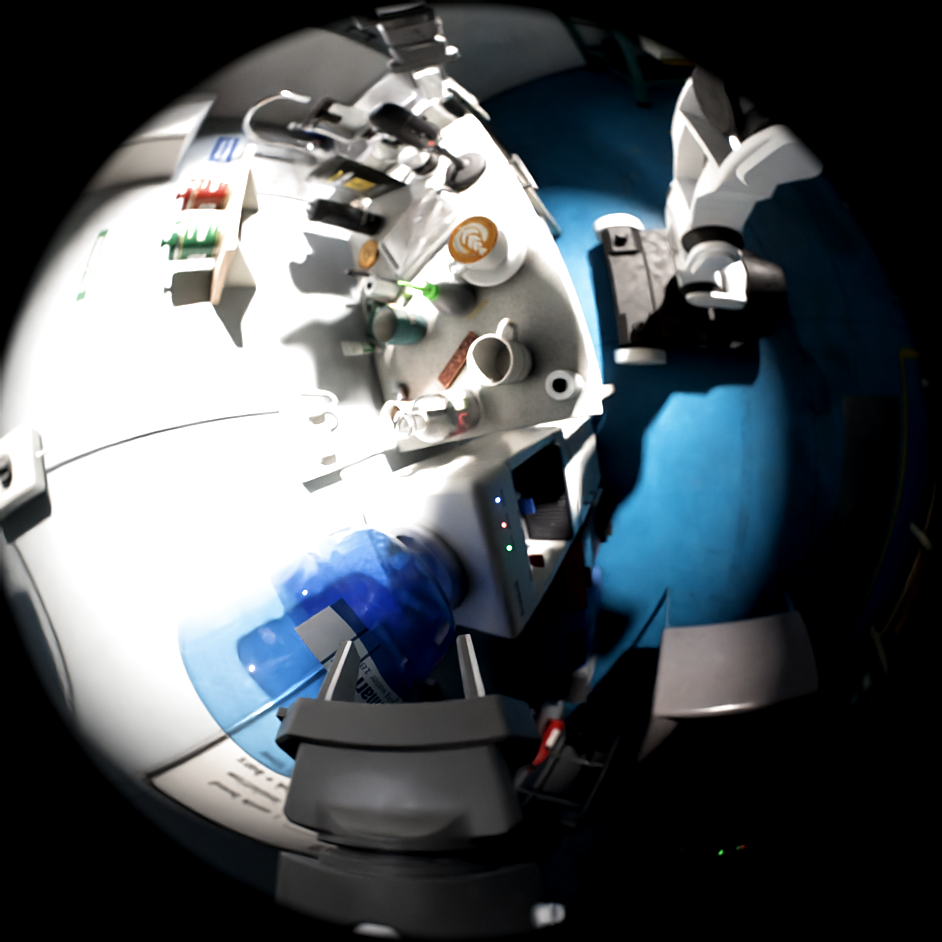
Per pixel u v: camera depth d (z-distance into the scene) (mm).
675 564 1027
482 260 345
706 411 794
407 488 440
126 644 142
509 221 340
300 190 408
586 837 1066
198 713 202
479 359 431
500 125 641
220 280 274
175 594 259
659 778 1342
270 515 438
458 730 74
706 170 89
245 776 189
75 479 116
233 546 370
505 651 1055
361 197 493
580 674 997
